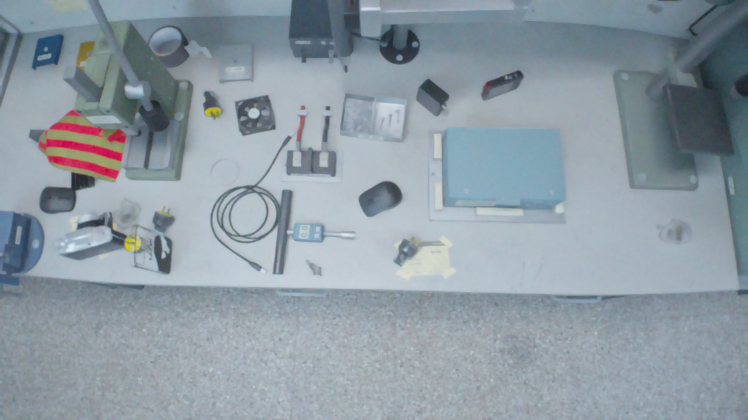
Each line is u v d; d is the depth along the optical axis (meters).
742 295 1.811
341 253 0.978
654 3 1.007
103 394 1.736
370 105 1.056
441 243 0.981
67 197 0.995
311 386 1.747
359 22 0.736
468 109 1.066
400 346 1.783
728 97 1.022
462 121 1.058
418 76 1.091
